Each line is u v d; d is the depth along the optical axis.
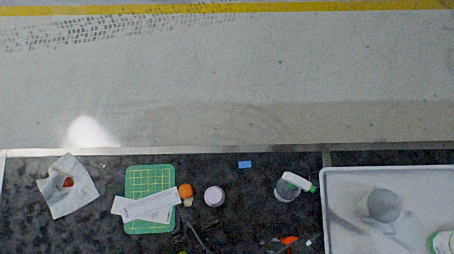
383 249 1.297
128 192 1.346
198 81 2.351
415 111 2.305
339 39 2.434
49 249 1.295
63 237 1.306
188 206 1.336
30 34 2.433
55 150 1.388
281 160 1.382
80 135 2.254
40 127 2.266
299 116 2.293
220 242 1.304
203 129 2.267
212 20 2.467
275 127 2.273
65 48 2.407
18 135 2.252
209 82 2.349
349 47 2.419
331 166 1.384
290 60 2.392
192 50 2.408
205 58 2.393
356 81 2.356
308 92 2.335
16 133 2.255
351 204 1.337
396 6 2.502
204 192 1.350
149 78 2.355
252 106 2.308
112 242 1.302
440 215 1.328
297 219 1.326
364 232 1.311
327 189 1.351
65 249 1.295
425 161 1.384
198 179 1.362
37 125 2.269
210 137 2.254
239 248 1.299
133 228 1.312
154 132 2.261
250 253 1.295
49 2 2.497
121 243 1.301
